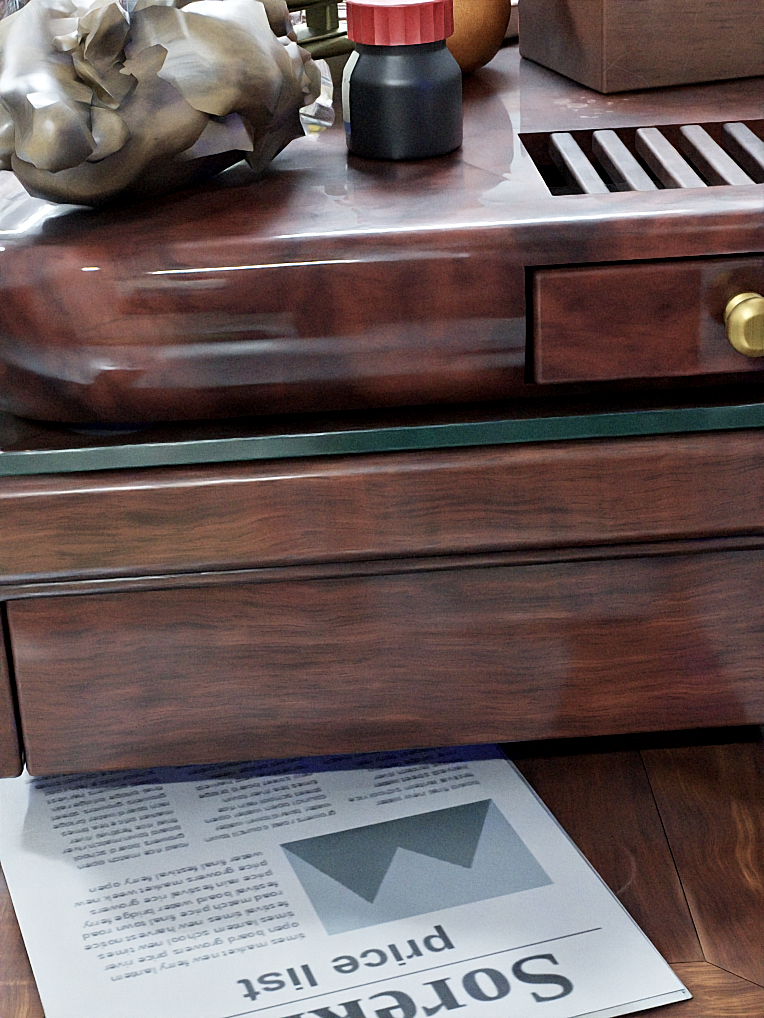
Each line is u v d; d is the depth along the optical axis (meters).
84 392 0.738
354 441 0.740
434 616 0.783
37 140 0.693
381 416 0.783
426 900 0.757
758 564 0.784
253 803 0.825
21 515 0.738
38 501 0.736
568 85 0.932
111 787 0.841
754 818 0.803
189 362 0.728
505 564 0.766
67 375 0.734
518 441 0.744
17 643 0.776
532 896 0.756
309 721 0.798
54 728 0.792
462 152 0.823
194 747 0.799
